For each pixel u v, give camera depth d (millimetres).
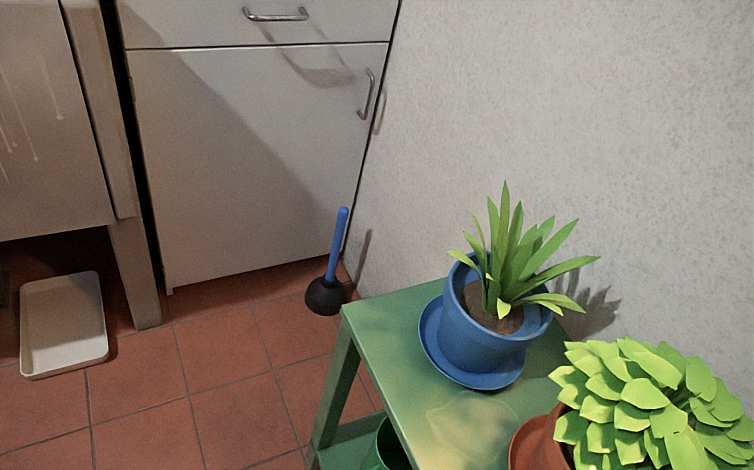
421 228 1040
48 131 716
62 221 836
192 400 1129
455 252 499
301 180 1174
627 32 555
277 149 1075
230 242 1226
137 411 1091
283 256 1355
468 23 789
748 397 514
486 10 747
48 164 752
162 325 1240
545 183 706
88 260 1325
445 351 611
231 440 1087
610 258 631
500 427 579
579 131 637
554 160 683
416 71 947
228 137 999
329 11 894
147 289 1119
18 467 979
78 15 627
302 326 1316
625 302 623
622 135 584
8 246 1307
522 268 505
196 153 994
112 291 1276
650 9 528
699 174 514
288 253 1355
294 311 1343
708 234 517
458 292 586
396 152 1075
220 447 1073
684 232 539
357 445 973
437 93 899
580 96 626
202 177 1044
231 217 1165
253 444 1090
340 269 1472
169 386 1140
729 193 492
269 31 874
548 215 713
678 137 526
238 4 818
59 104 695
